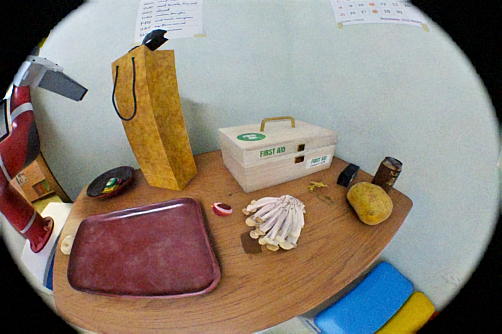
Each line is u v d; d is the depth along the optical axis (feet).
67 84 0.218
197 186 1.147
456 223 0.343
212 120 1.639
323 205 0.896
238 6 0.808
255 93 1.649
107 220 0.748
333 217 0.796
